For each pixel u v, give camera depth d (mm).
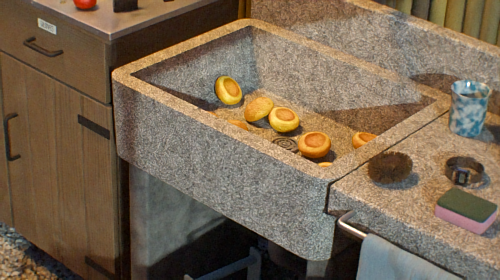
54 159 2567
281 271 2881
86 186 2507
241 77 2471
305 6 2340
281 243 1963
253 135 1951
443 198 1724
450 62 2116
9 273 2813
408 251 1733
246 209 1997
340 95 2306
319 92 2347
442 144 1954
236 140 1937
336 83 2302
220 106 2388
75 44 2325
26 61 2496
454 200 1719
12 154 2709
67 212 2616
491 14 2154
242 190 1983
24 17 2434
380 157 1827
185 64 2293
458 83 1996
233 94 2381
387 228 1748
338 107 2322
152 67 2211
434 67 2149
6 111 2651
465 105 1948
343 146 2249
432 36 2124
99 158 2423
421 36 2144
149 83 2222
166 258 2440
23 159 2677
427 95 2139
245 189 1975
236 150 1949
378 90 2225
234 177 1984
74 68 2362
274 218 1949
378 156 1828
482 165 1850
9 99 2618
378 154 1829
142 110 2109
